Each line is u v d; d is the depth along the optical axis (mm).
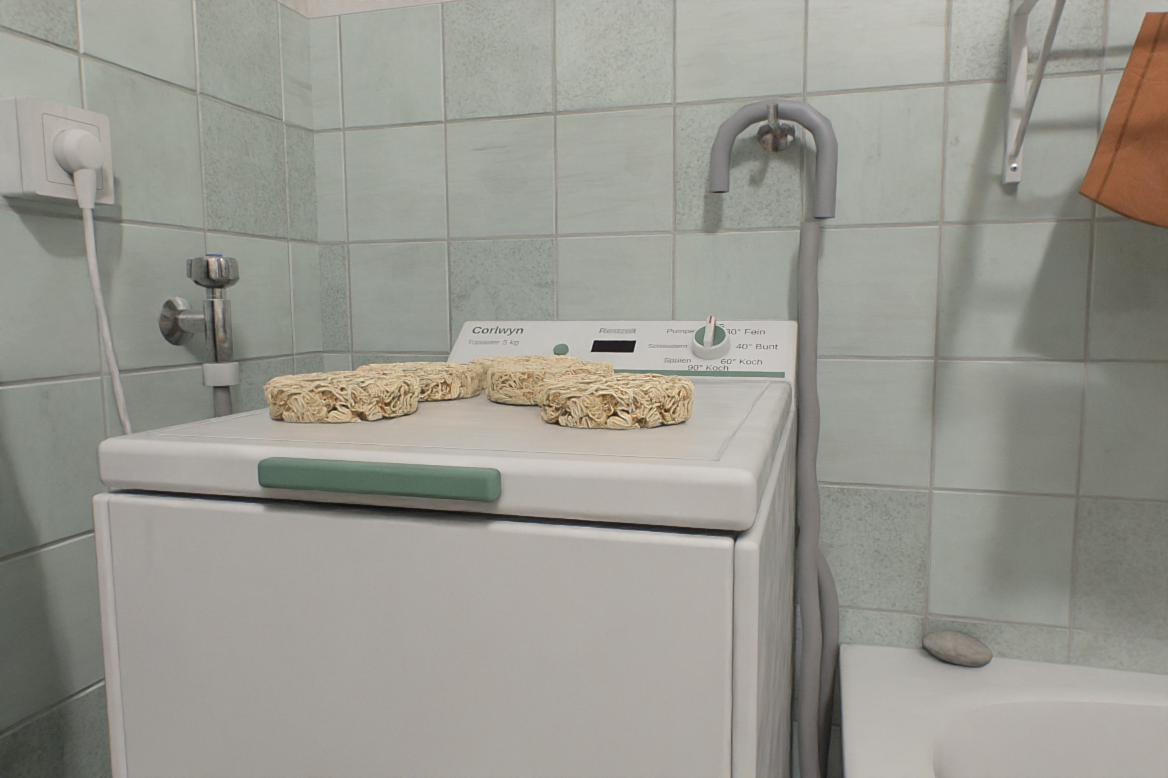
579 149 1010
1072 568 906
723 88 955
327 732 465
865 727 780
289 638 465
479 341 972
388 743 454
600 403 512
